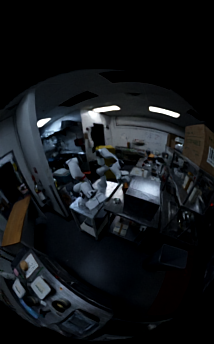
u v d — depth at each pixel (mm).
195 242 560
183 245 671
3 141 660
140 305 636
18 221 1096
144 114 2180
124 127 3635
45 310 218
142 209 873
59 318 206
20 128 673
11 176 3902
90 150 3482
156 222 917
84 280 1154
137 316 442
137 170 1947
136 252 1456
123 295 877
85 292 625
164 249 868
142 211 891
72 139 3096
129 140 4122
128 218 1028
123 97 1006
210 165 161
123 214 1067
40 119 1642
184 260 587
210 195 1009
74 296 442
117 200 1224
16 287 289
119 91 707
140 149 4147
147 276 1054
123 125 3529
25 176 1627
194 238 603
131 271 1200
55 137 3134
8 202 3005
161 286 804
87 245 1681
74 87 468
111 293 939
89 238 1795
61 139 3080
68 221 2147
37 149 893
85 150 3253
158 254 816
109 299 661
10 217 1180
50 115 1692
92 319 214
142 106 1363
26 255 697
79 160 859
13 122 566
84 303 392
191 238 594
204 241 995
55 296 413
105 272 1254
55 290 463
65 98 864
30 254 713
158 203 730
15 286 292
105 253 1531
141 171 1903
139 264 1267
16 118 483
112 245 1638
